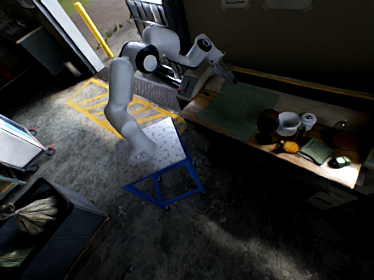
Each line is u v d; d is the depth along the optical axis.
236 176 1.849
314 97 1.092
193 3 1.252
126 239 1.791
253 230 1.561
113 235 1.845
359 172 0.816
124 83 0.753
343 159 0.799
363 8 0.809
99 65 3.687
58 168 2.547
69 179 2.389
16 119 3.531
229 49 1.374
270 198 1.660
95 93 3.328
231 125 1.094
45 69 3.936
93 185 2.239
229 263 1.481
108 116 0.874
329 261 1.344
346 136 0.875
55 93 3.702
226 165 1.768
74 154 2.616
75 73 3.717
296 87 1.098
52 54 3.712
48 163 2.653
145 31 0.738
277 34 1.089
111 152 2.454
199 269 1.511
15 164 2.356
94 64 3.600
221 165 1.953
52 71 3.826
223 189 1.812
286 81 1.034
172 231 1.722
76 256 1.655
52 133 3.013
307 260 1.375
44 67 3.797
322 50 1.019
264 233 1.530
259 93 1.122
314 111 0.969
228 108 1.169
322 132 0.928
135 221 1.864
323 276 1.311
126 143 1.253
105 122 2.817
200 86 1.316
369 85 1.025
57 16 2.866
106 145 2.548
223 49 1.407
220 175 1.897
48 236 1.298
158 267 1.593
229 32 1.263
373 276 1.257
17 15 3.853
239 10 1.109
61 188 1.647
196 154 2.103
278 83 1.151
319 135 0.926
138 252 1.699
